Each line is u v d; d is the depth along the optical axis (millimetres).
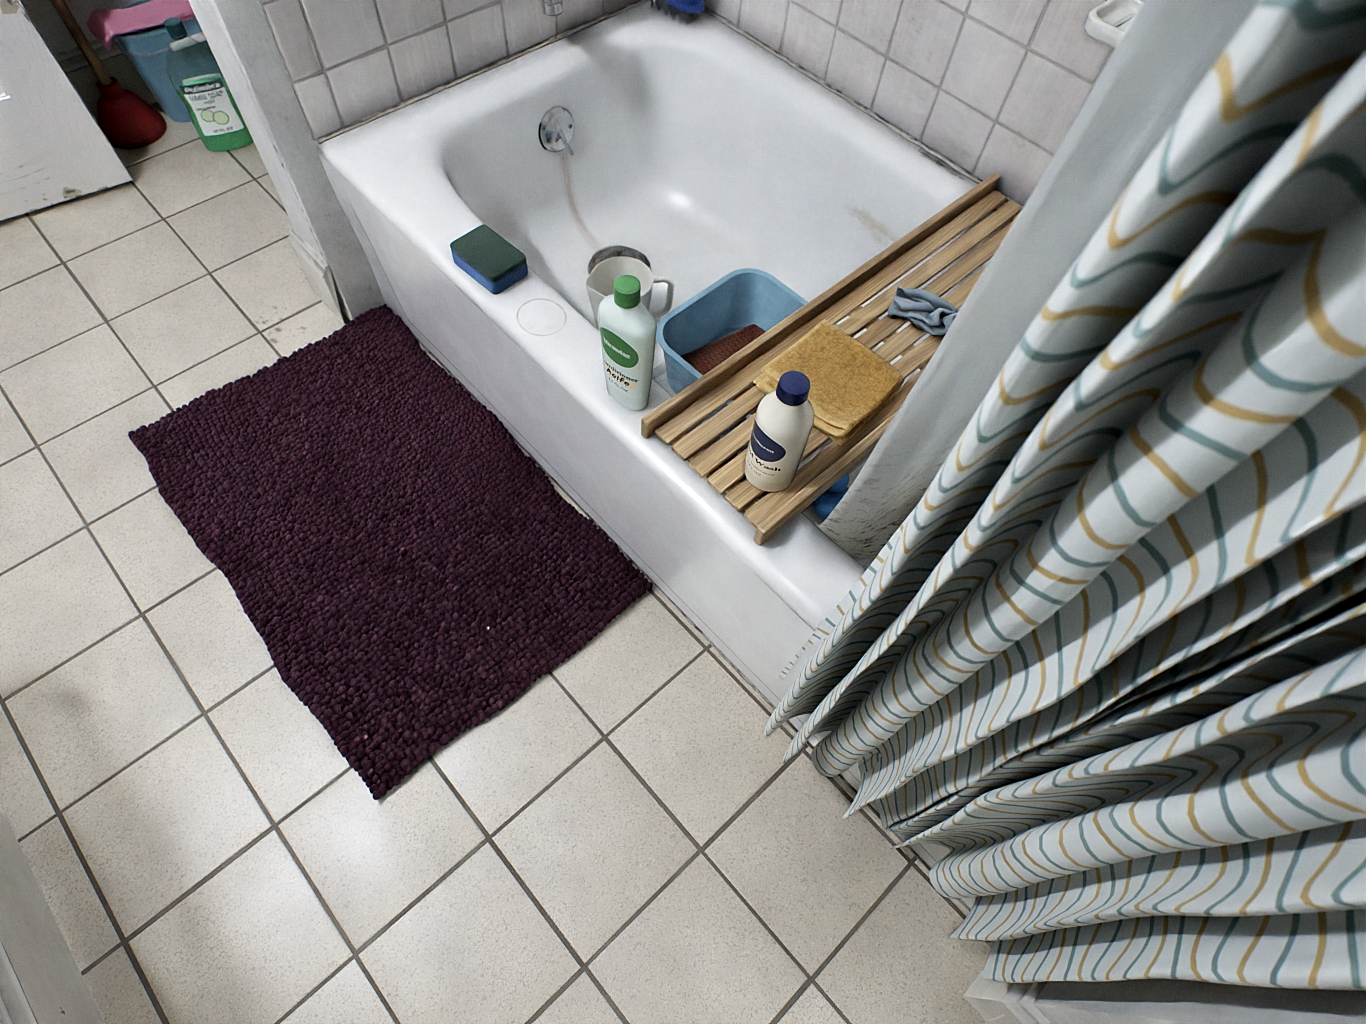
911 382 1000
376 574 1237
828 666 790
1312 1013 525
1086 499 425
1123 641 445
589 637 1198
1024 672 577
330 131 1214
